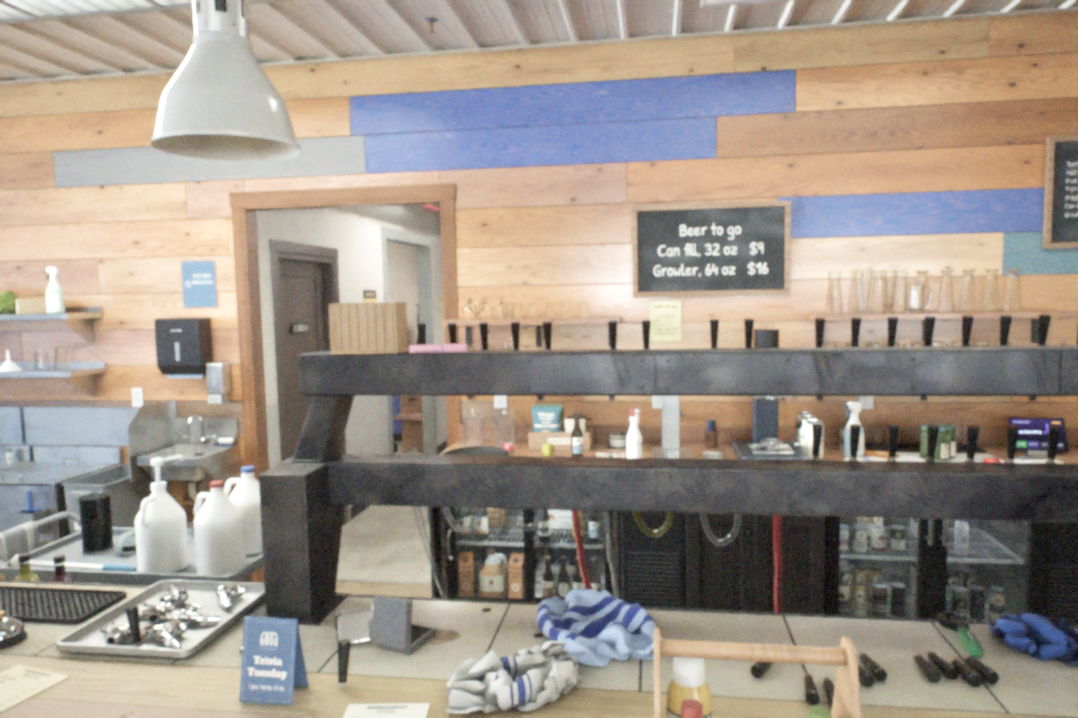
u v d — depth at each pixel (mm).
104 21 3614
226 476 4382
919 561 3393
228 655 1471
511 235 4163
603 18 3696
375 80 4200
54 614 1672
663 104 3983
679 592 3572
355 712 1255
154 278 4501
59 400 4670
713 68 3931
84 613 1662
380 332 1806
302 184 4314
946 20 3748
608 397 4162
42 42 3887
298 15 3585
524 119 4097
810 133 3888
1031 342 3812
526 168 4118
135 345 4559
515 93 4092
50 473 4365
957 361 1615
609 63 4006
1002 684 1309
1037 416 3844
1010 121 3746
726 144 3954
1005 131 3753
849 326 3941
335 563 1754
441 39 3953
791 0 3299
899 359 1632
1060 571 3311
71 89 4474
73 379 4437
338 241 5683
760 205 3926
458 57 4121
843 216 3899
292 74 4268
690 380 1702
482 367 1770
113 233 4517
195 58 1408
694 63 3943
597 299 4123
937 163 3811
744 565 3486
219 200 4397
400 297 9244
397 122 4202
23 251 4616
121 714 1267
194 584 1794
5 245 4631
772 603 3489
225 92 1375
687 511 1611
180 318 4368
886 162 3846
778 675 1355
